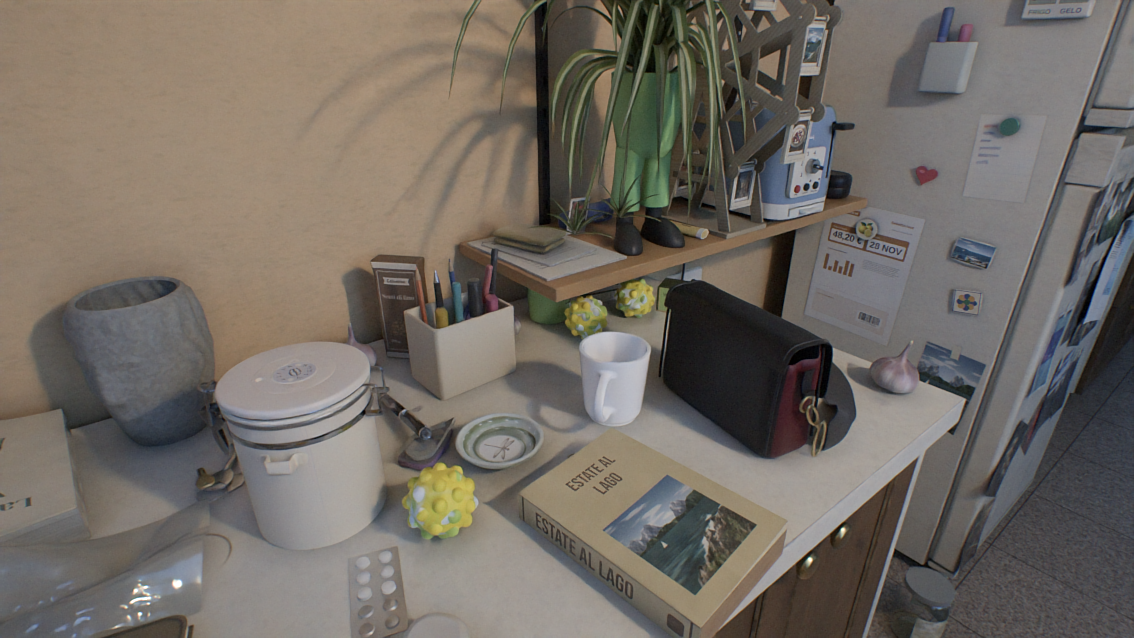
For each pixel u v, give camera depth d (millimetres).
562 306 943
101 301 651
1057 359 1244
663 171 895
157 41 636
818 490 593
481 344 756
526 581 493
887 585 1392
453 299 731
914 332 1272
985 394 1204
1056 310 1070
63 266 650
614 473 566
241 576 498
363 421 521
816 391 632
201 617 462
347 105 777
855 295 1354
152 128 658
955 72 1057
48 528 514
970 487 1265
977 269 1145
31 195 614
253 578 496
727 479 609
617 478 559
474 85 878
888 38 1162
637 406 689
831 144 1023
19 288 633
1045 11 954
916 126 1164
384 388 549
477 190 941
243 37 682
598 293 1029
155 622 440
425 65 823
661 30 782
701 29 725
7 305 632
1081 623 1299
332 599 477
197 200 708
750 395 628
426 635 422
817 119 865
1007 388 1159
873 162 1246
